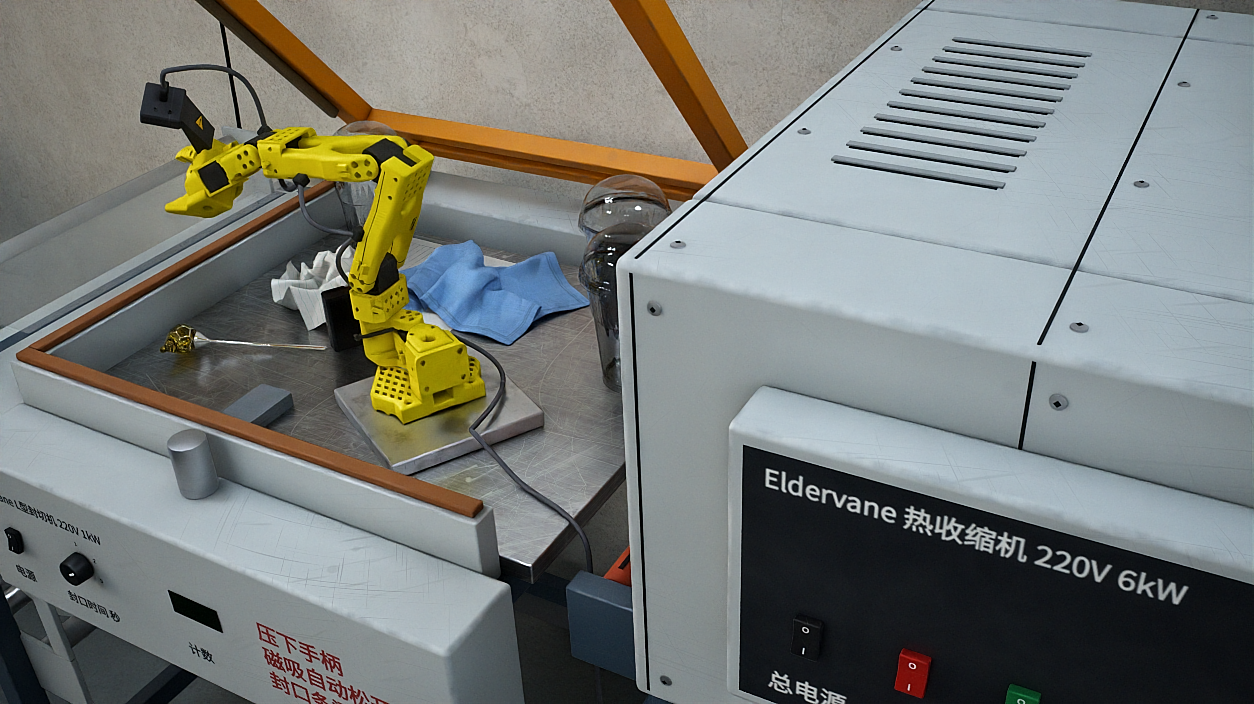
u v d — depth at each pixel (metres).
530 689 1.915
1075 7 1.045
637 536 0.762
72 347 1.214
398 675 0.928
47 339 1.198
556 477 1.067
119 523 1.037
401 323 1.135
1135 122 0.807
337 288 1.255
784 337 0.632
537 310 1.308
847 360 0.619
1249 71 0.887
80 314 1.410
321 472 1.002
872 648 0.645
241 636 1.025
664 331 0.670
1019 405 0.582
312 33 1.668
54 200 2.176
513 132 1.438
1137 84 0.871
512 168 1.485
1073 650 0.580
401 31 1.589
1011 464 0.580
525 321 1.295
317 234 1.502
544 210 1.482
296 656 0.993
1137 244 0.653
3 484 1.117
